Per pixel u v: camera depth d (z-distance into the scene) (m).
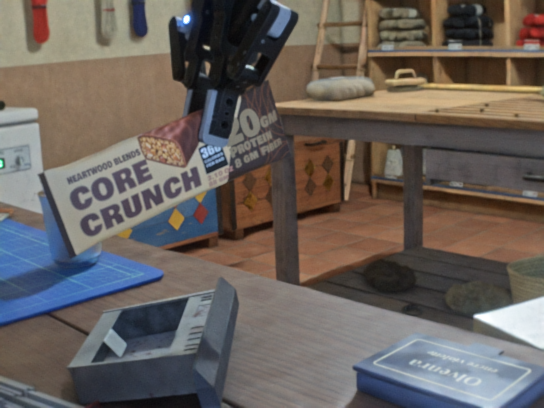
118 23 3.942
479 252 3.504
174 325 0.575
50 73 3.708
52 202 0.475
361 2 4.994
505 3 3.843
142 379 0.463
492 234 3.808
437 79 4.277
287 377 0.503
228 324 0.526
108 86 3.958
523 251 3.479
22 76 3.601
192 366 0.456
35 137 3.044
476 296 2.238
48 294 0.689
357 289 2.561
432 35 4.619
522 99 2.321
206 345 0.466
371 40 4.574
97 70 3.897
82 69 3.834
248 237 4.015
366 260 3.488
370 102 2.376
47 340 0.585
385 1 4.626
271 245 3.833
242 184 3.921
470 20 4.075
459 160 1.941
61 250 0.758
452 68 4.376
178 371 0.458
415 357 0.478
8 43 3.521
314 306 0.638
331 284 2.615
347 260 3.507
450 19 4.183
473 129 1.911
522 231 3.827
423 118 1.986
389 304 2.384
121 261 0.789
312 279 3.255
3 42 3.502
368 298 2.451
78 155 3.889
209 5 0.529
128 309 0.569
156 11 4.101
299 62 4.934
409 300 2.408
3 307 0.656
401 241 3.777
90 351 0.491
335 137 2.271
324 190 4.371
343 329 0.583
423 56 4.703
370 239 3.848
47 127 3.739
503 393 0.418
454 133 1.957
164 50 4.178
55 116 3.763
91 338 0.517
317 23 4.948
